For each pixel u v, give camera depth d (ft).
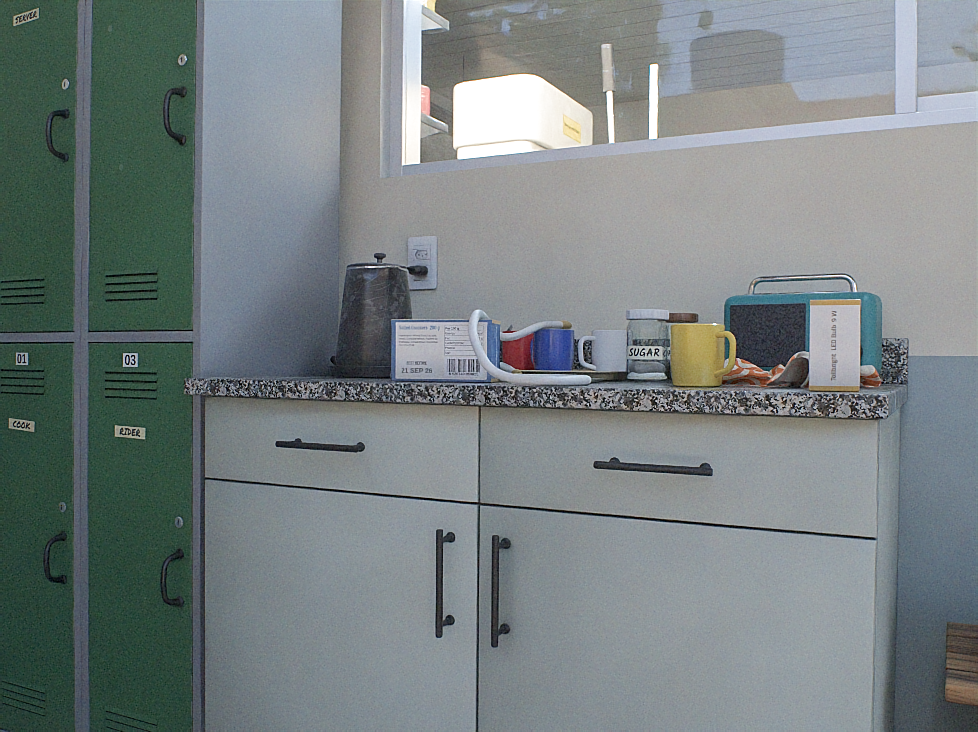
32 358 6.163
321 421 4.921
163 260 5.585
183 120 5.507
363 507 4.796
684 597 4.010
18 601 6.247
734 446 3.908
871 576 3.656
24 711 6.229
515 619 4.390
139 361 5.684
